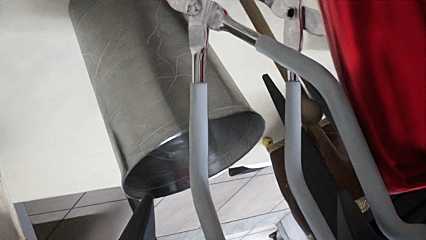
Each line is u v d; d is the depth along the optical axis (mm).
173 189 454
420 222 402
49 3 448
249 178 3353
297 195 349
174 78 407
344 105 268
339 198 260
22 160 584
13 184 609
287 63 282
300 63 278
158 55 413
